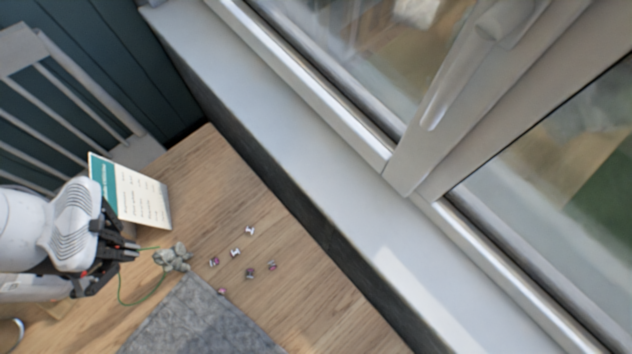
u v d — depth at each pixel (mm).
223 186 716
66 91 829
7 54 698
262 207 701
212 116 1308
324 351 609
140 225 683
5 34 673
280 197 1322
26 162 1052
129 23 952
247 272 654
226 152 744
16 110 915
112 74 1032
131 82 1100
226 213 695
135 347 602
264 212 697
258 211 698
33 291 537
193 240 674
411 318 801
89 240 303
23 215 284
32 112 949
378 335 620
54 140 1062
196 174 724
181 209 696
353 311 634
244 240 676
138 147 1054
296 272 656
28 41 704
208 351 601
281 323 624
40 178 1132
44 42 724
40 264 311
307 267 660
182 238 675
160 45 1075
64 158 1139
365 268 846
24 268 302
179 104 1330
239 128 954
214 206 700
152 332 610
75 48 902
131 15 940
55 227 299
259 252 668
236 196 708
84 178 317
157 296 636
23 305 626
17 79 861
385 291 839
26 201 294
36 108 948
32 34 699
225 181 720
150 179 662
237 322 619
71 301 619
